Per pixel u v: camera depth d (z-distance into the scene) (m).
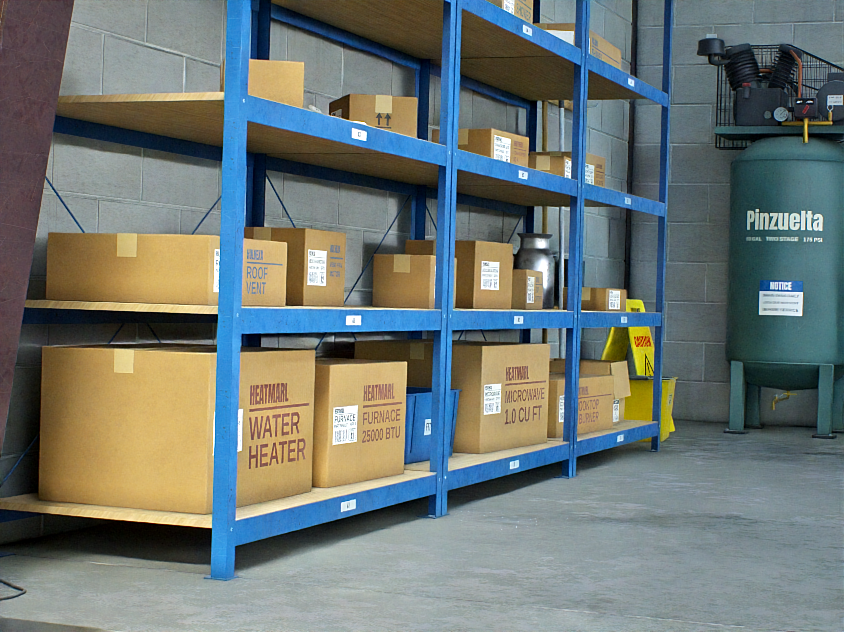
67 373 3.736
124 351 3.682
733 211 8.106
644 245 8.901
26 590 3.291
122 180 4.314
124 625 3.002
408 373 5.323
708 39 8.101
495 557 3.935
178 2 4.543
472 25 5.224
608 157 8.494
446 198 4.611
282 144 4.533
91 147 4.176
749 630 3.127
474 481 4.896
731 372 8.031
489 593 3.448
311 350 4.066
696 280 8.798
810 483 5.809
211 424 3.619
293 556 3.859
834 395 8.256
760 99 8.119
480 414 5.217
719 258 8.755
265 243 3.898
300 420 4.021
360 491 4.145
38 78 3.106
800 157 7.864
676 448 7.085
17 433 3.925
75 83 4.103
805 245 7.855
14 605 3.155
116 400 3.690
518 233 6.858
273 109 3.649
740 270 8.027
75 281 3.748
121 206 4.313
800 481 5.868
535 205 7.061
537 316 5.392
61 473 3.741
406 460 4.828
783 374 7.923
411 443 4.841
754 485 5.694
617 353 8.061
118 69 4.278
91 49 4.162
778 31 8.645
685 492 5.422
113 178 4.274
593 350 8.350
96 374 3.709
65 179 4.077
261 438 3.837
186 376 3.626
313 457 4.190
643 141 8.905
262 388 3.833
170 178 4.535
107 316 4.162
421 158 4.443
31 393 3.973
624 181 8.806
